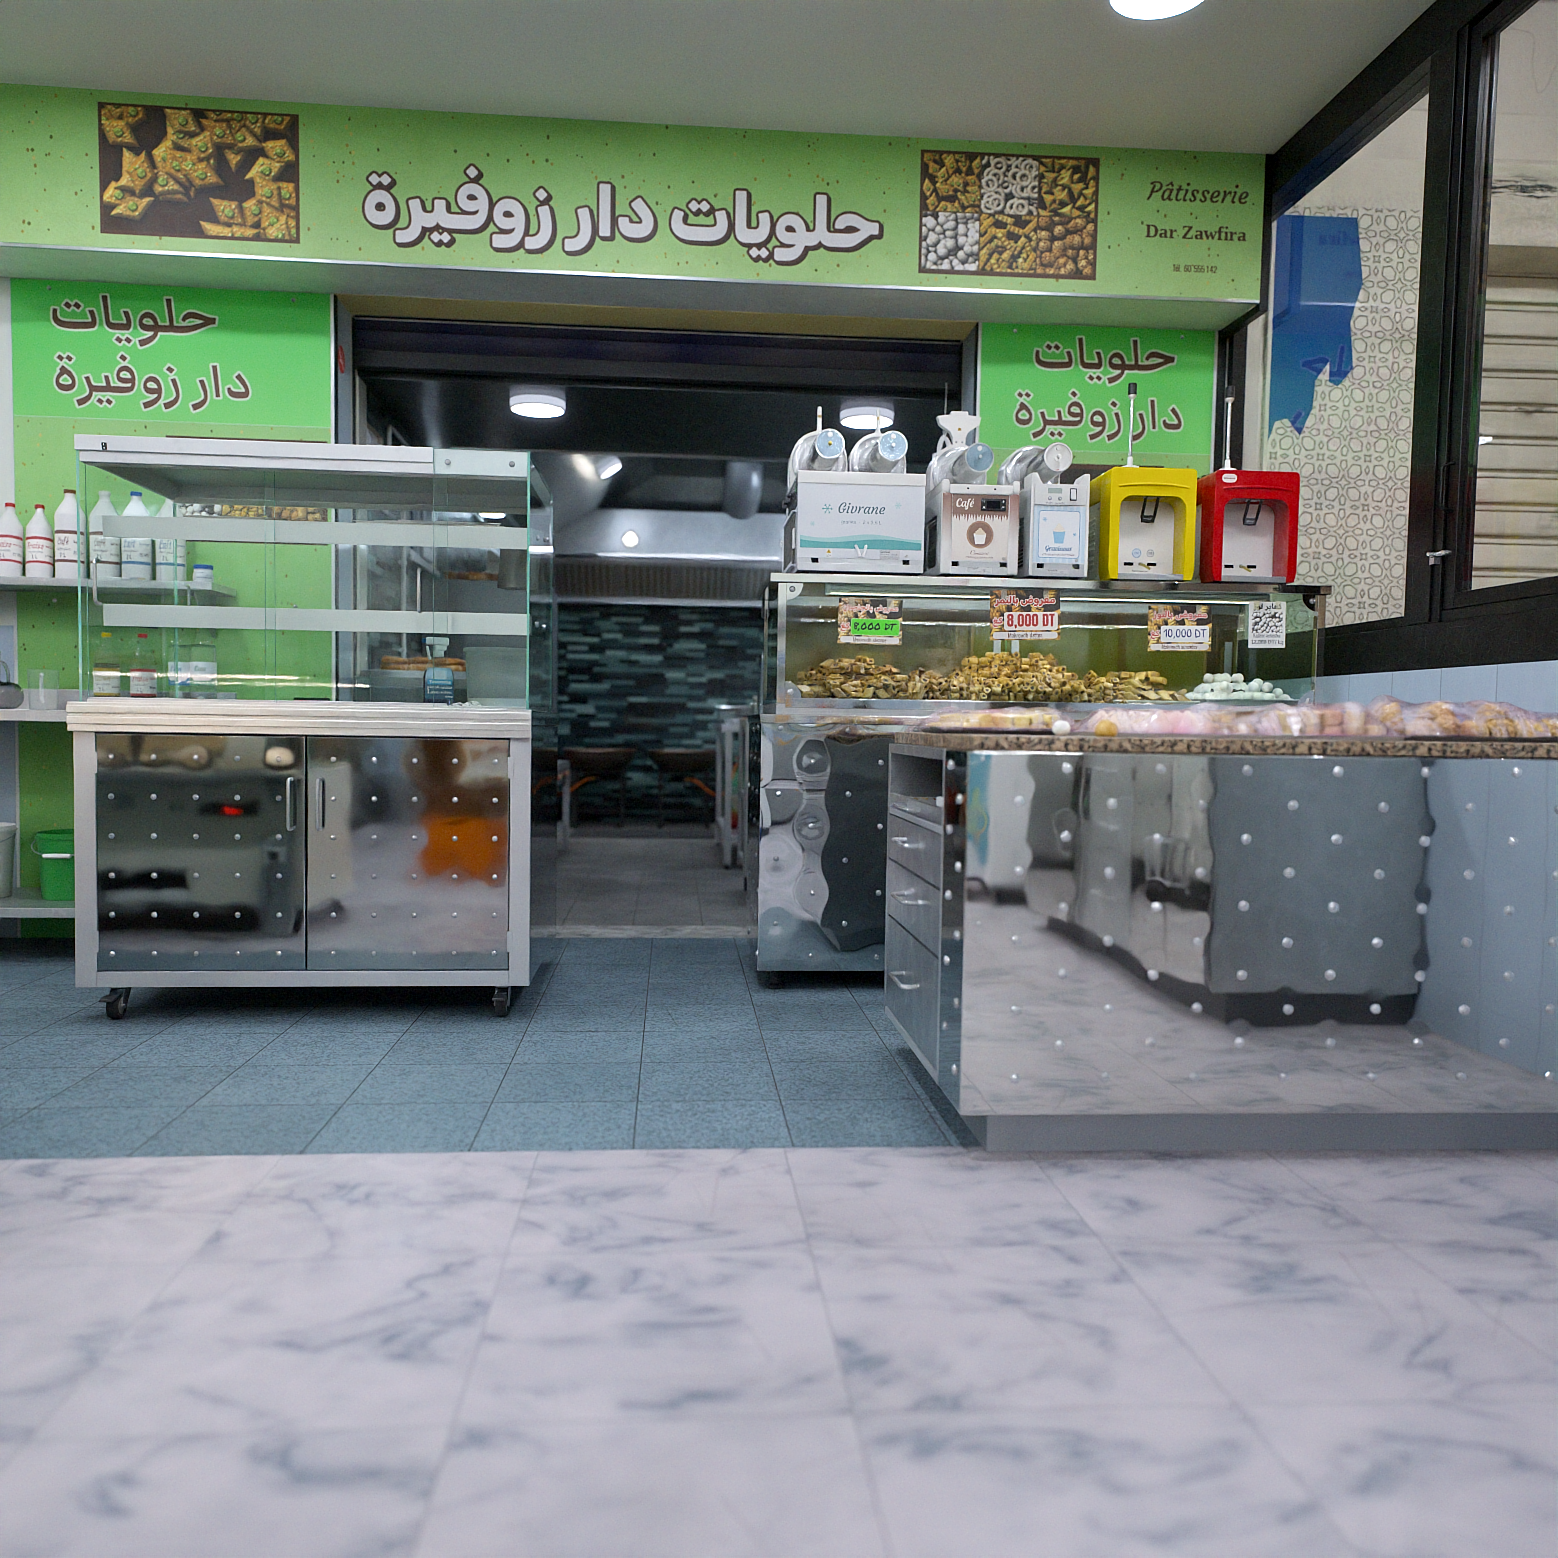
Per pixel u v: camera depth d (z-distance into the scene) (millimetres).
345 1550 1340
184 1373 1692
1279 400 5183
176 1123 2716
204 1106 2835
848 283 4713
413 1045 3381
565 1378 1688
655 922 5502
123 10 3976
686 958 4677
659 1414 1605
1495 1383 1725
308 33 4077
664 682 10892
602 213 4630
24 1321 1833
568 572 10459
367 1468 1484
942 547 4140
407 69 4285
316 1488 1445
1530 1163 2606
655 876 7134
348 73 4321
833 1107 2890
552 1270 2016
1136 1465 1514
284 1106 2841
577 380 5336
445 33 4057
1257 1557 1353
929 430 6028
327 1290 1937
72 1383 1666
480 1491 1442
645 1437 1553
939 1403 1641
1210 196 4803
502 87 4391
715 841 9286
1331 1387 1703
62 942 4827
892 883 3317
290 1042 3396
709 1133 2694
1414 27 3915
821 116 4556
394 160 4564
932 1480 1476
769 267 4686
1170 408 5175
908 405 5564
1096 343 5138
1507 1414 1648
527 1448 1527
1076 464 5156
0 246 4485
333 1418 1588
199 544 4902
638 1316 1865
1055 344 5125
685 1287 1962
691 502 10548
